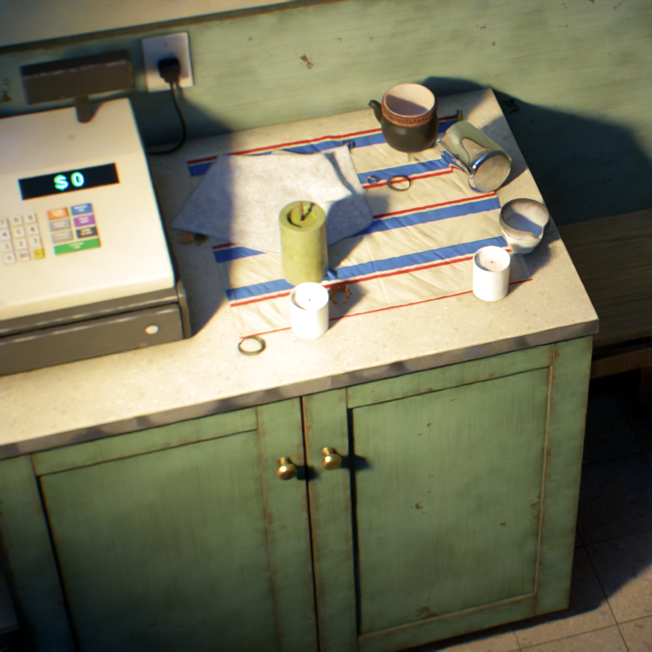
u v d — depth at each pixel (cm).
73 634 331.3
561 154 371.5
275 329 308.6
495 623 370.7
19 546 309.2
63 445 294.1
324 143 339.6
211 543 326.1
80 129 309.2
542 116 362.7
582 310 315.7
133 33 318.9
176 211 326.0
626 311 357.5
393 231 325.6
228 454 311.3
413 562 349.1
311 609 347.6
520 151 341.7
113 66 303.3
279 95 338.3
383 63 340.9
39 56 316.0
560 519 353.3
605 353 361.6
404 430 321.7
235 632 346.4
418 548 346.6
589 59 356.4
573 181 377.9
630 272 364.5
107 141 307.6
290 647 353.9
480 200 332.0
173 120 334.5
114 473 305.5
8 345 291.9
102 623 331.8
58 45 315.7
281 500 322.8
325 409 310.1
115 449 300.4
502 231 321.5
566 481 345.5
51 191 300.6
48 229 297.8
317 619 352.1
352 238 323.9
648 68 363.0
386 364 305.3
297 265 311.8
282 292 314.3
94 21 314.8
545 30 347.9
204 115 336.0
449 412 322.2
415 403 317.6
